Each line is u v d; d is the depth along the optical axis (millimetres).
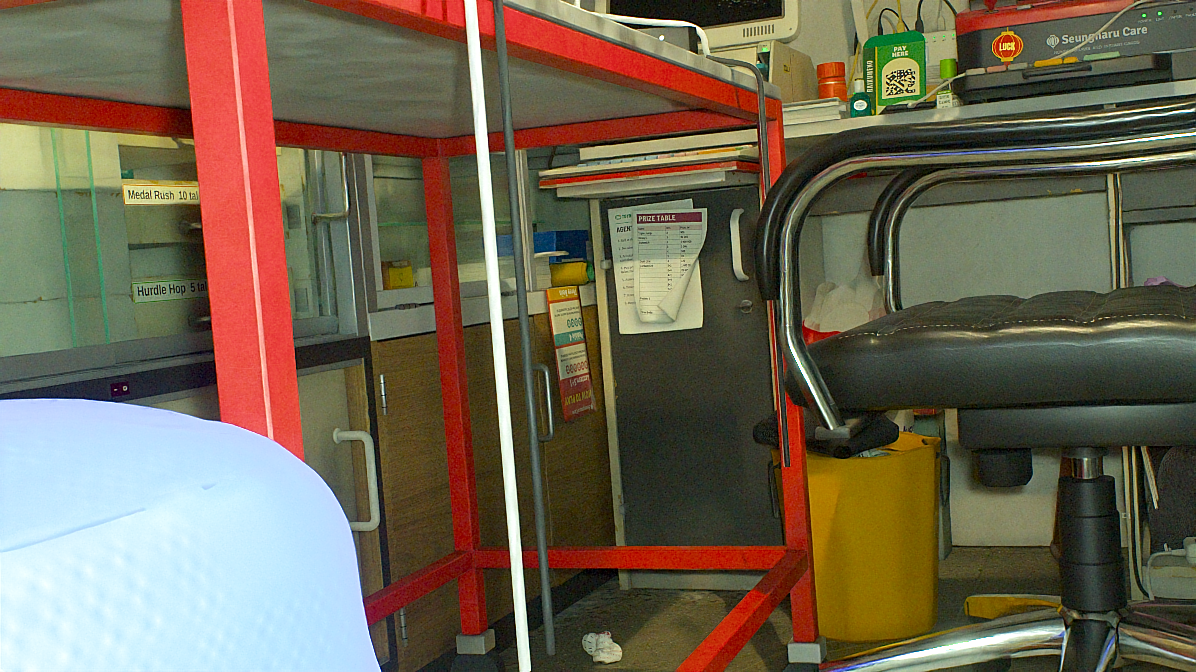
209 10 616
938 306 1719
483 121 787
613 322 2348
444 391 1820
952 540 2520
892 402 1342
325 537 212
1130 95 2010
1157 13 2022
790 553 1663
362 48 1040
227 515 194
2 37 891
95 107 1188
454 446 1822
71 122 1160
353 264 1689
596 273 2350
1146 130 1198
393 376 1767
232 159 619
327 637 206
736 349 2272
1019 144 1235
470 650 1833
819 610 2002
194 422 231
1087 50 2061
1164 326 1246
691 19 2394
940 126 1249
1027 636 1511
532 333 2160
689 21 2395
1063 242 2408
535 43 946
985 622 1544
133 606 173
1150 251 2488
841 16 2679
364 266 1712
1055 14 2072
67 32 890
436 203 1802
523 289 817
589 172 2148
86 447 194
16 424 201
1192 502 2125
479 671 1838
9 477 181
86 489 184
